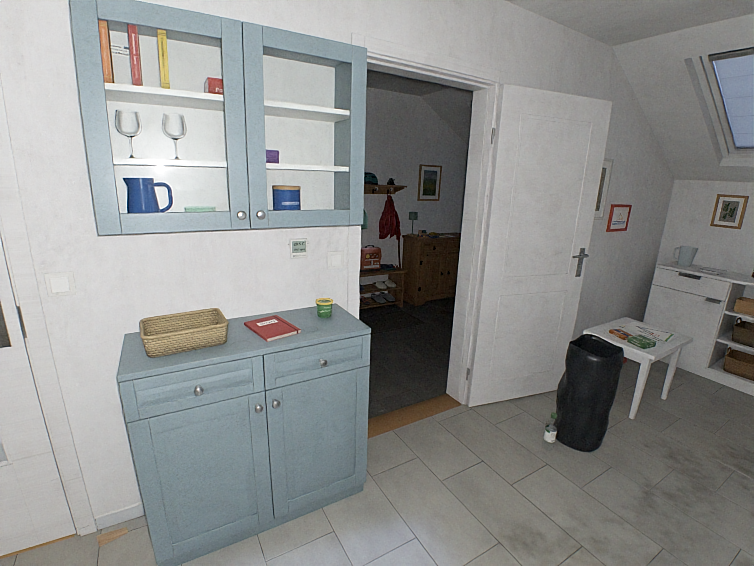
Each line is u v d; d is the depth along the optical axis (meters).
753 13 1.816
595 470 1.979
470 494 1.812
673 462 2.038
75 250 1.270
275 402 1.381
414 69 1.809
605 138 2.297
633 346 2.377
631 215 3.120
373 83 3.803
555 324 2.572
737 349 3.084
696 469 1.982
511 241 2.270
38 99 1.121
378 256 4.197
